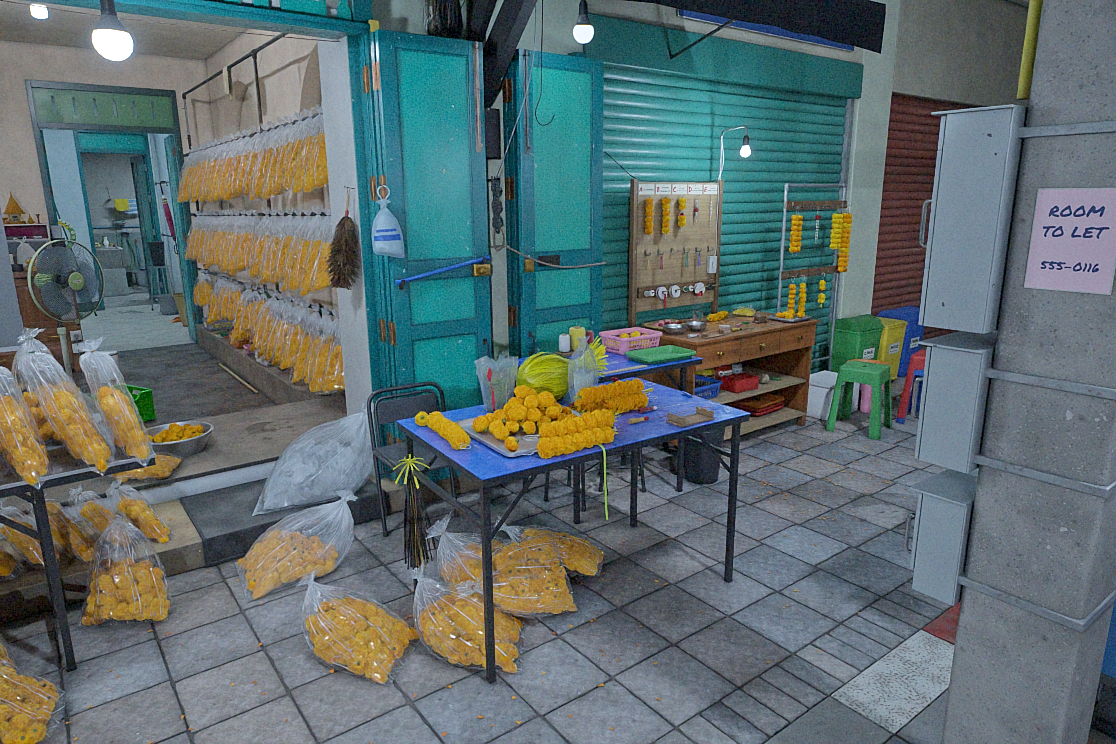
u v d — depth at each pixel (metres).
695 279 4.915
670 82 4.660
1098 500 1.428
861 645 2.580
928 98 6.548
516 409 2.570
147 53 7.217
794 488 3.967
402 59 3.243
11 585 2.784
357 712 2.265
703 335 4.277
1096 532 1.443
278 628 2.714
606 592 2.939
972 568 1.645
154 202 10.826
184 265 8.052
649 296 4.656
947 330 7.696
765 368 5.246
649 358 3.785
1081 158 1.365
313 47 5.082
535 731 2.179
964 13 6.589
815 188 5.811
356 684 2.396
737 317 4.994
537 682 2.398
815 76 5.408
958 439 1.598
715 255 4.996
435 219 3.477
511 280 3.949
